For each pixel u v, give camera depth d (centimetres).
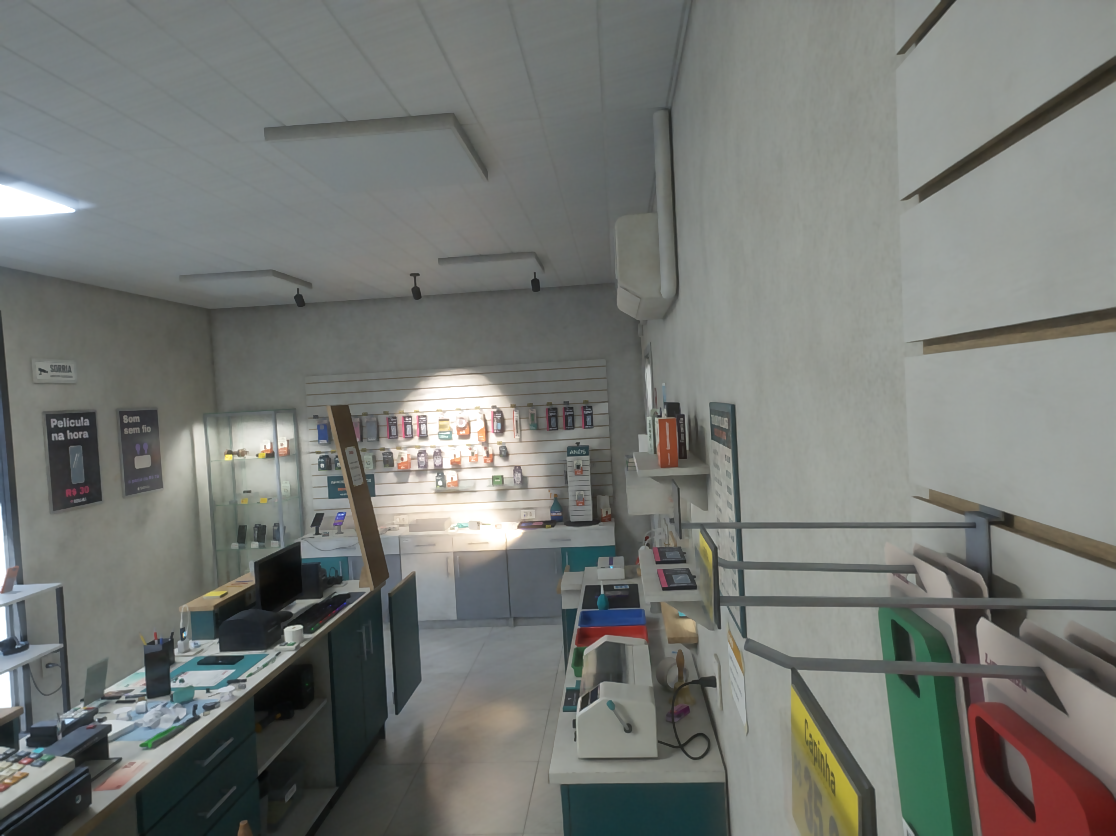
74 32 176.9
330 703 338.4
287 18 173.7
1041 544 37.1
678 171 226.4
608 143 270.7
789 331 94.1
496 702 448.3
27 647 400.9
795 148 87.0
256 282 496.2
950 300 45.4
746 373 126.5
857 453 69.9
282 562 342.3
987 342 43.8
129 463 527.4
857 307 67.8
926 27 48.4
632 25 185.2
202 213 336.9
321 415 636.4
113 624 505.5
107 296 516.3
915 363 51.0
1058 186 34.3
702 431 197.4
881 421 63.2
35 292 454.2
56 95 209.7
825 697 86.8
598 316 616.2
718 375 161.0
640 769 188.4
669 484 195.3
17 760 183.1
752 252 115.8
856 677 74.4
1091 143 32.0
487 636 572.5
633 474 361.5
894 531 61.6
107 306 515.7
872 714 70.2
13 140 241.4
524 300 620.6
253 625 298.3
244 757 259.0
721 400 158.4
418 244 423.8
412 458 631.6
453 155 260.7
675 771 186.7
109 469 508.5
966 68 42.3
